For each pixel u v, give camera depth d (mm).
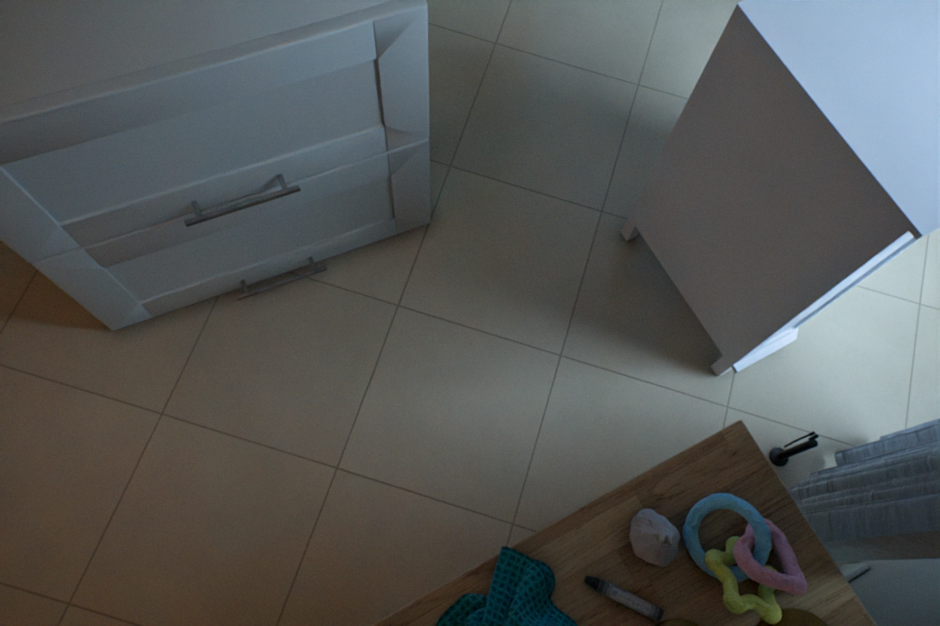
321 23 1209
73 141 1201
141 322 1813
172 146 1308
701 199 1563
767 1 1228
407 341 1836
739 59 1275
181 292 1757
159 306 1776
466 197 1979
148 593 1616
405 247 1920
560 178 2015
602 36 2179
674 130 1539
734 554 864
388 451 1744
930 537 830
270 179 1493
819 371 1873
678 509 928
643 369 1848
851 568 1640
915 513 959
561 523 914
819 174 1228
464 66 2117
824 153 1197
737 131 1363
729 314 1669
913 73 1196
